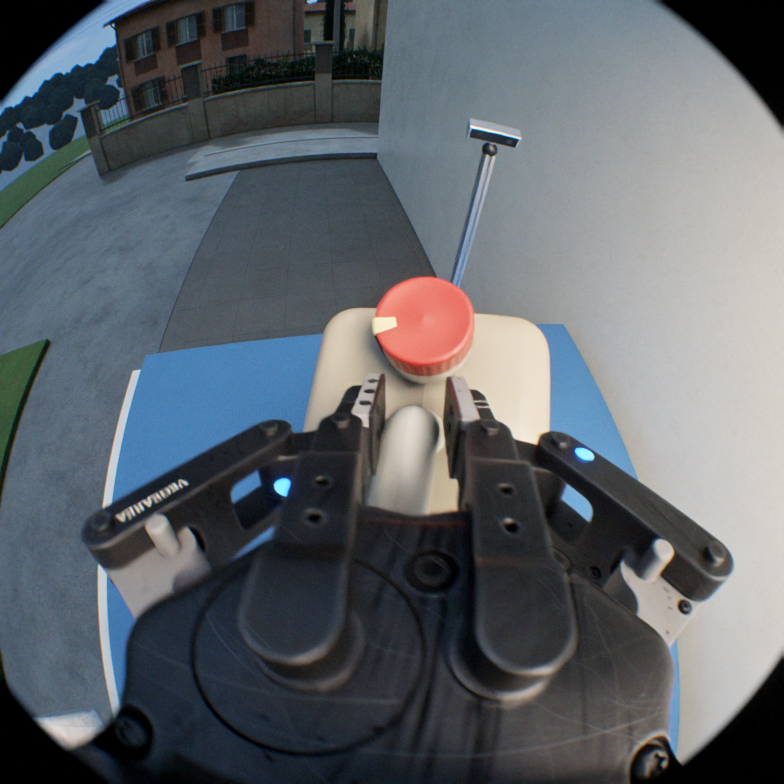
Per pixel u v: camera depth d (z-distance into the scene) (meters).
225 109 4.458
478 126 0.390
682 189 0.420
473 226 0.562
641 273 0.628
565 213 0.863
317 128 4.945
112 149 4.132
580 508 0.611
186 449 0.630
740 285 0.349
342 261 2.272
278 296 2.026
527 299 1.198
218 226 2.568
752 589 0.271
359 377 0.163
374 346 0.166
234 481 0.066
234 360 0.770
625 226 0.638
